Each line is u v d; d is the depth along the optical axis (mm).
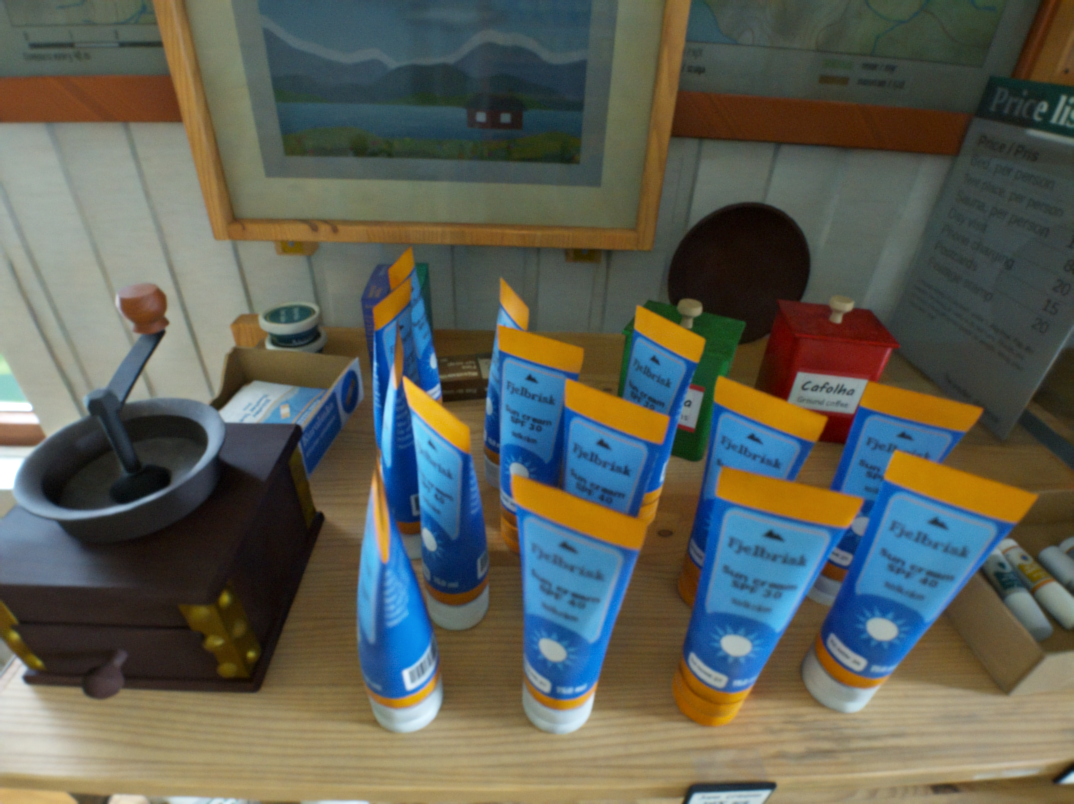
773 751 285
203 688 294
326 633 332
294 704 296
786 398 491
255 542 305
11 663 303
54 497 276
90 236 622
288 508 351
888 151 593
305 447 433
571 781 271
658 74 504
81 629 268
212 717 287
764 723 298
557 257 653
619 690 311
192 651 279
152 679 293
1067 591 372
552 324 702
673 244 655
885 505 251
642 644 336
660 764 279
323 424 461
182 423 322
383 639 233
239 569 287
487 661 323
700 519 329
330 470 454
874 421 299
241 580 289
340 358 519
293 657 318
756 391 278
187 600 250
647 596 365
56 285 650
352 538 395
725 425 296
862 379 469
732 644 257
